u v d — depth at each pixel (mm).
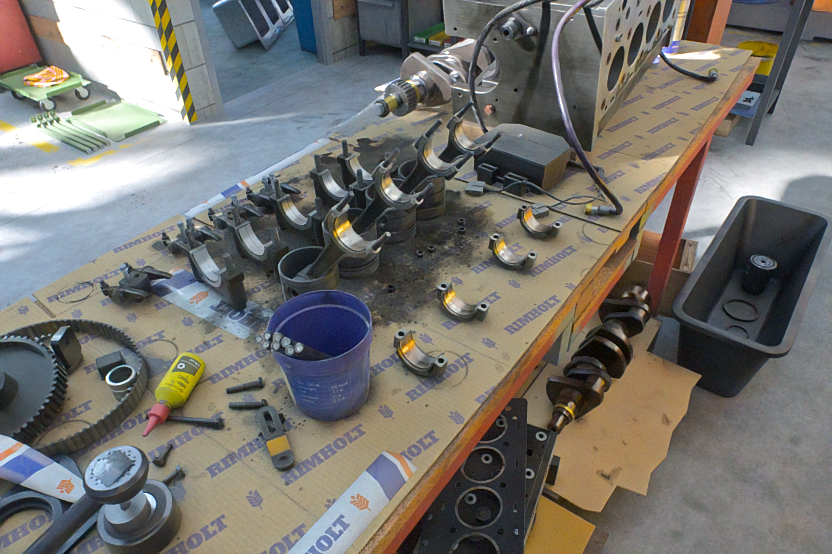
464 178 1280
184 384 802
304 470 728
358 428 775
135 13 3388
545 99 1258
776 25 4636
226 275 919
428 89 1466
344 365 715
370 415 791
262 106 3867
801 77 3998
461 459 809
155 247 1110
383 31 4307
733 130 3402
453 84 1387
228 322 942
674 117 1491
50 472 703
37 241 2714
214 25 5347
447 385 828
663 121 1475
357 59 4528
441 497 1309
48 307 983
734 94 1630
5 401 771
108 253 1099
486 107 1348
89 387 844
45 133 3612
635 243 1247
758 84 3361
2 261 2600
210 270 982
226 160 3287
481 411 797
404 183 1036
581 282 1003
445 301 925
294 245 1101
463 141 1042
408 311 949
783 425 1816
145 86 3738
